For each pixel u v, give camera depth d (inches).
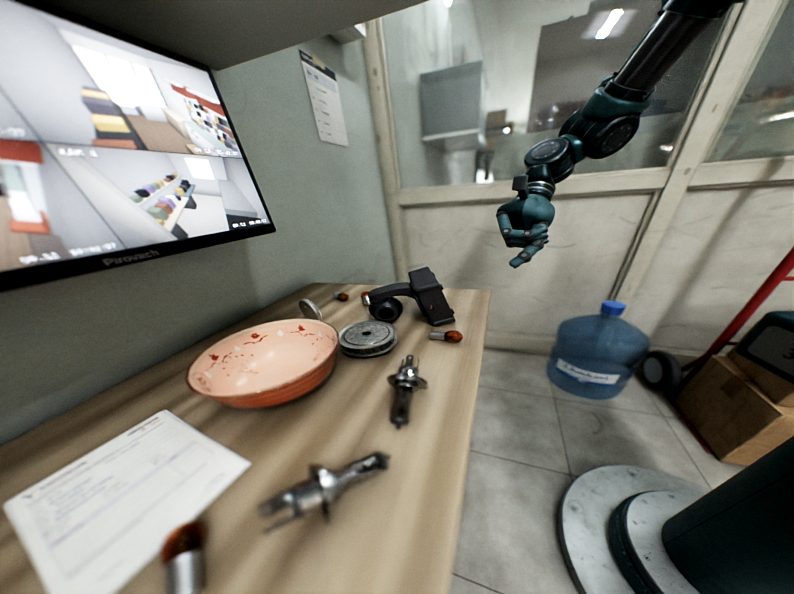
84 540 6.96
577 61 32.69
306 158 24.93
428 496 7.32
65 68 8.57
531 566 23.02
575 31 31.33
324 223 28.47
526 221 18.15
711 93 25.54
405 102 45.77
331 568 6.07
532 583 22.05
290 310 20.38
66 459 9.40
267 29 13.04
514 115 288.45
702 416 32.47
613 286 40.04
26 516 7.63
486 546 24.53
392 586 5.72
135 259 10.75
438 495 7.33
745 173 28.11
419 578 5.80
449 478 7.73
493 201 37.77
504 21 116.87
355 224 34.49
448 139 56.57
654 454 31.17
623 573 21.03
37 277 8.51
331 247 30.11
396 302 16.45
